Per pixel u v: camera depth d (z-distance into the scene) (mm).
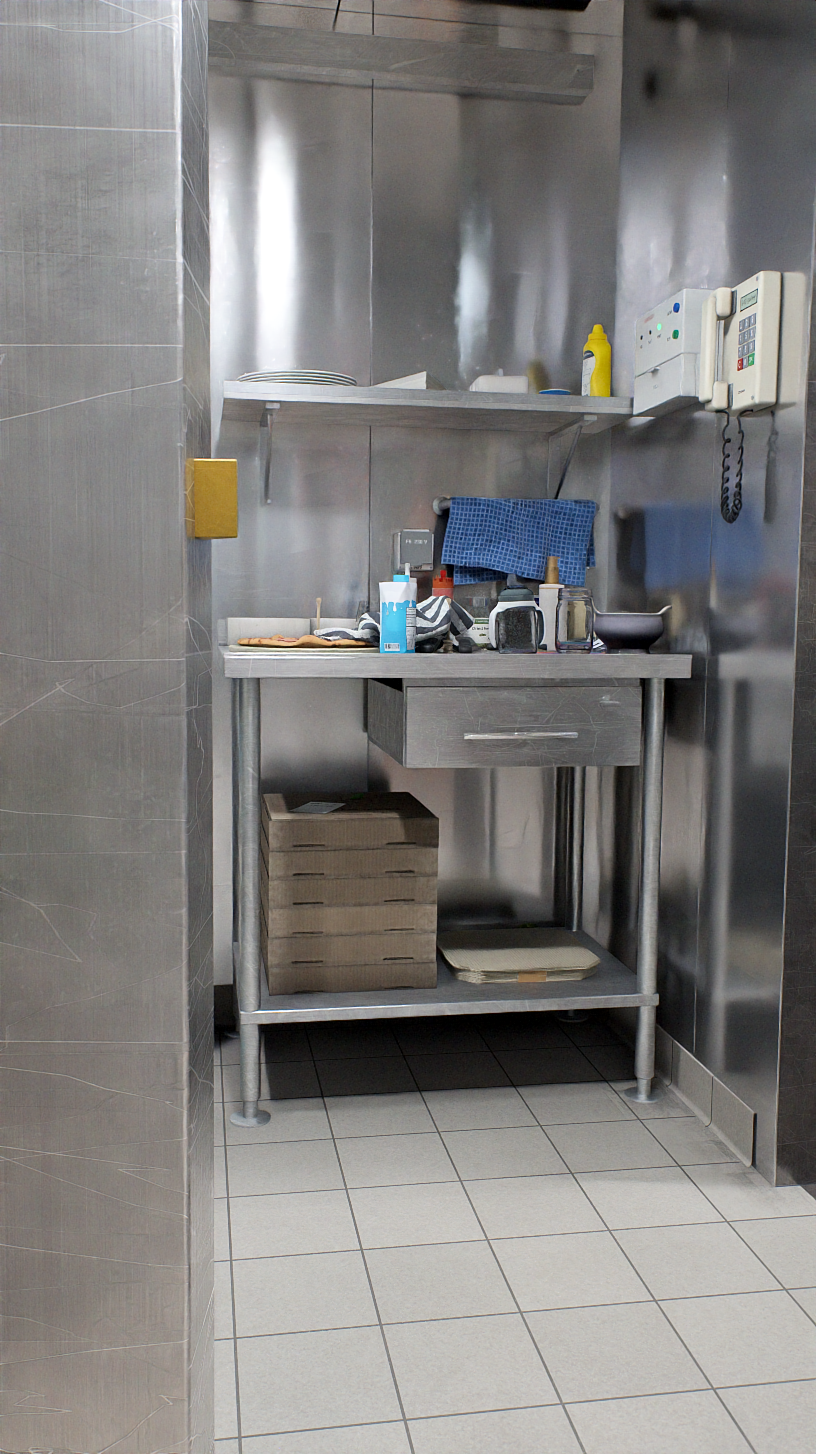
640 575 2726
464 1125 2352
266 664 2231
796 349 2016
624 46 2817
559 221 2844
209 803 379
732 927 2268
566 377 2882
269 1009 2346
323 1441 1464
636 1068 2491
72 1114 351
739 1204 2055
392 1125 2349
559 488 2850
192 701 348
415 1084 2552
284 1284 1797
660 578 2609
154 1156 352
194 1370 366
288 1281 1805
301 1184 2106
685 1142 2290
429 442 2842
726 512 2172
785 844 2062
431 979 2481
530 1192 2087
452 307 2821
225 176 2709
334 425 2802
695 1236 1948
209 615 376
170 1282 356
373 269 2783
